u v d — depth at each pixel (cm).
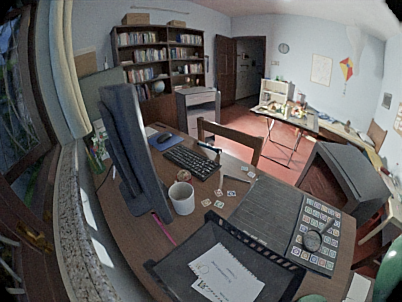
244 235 31.5
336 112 204.0
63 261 13.4
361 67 105.1
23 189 104.6
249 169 60.8
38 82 31.2
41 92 36.0
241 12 218.0
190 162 64.2
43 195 22.6
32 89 28.7
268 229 35.4
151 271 24.9
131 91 13.9
